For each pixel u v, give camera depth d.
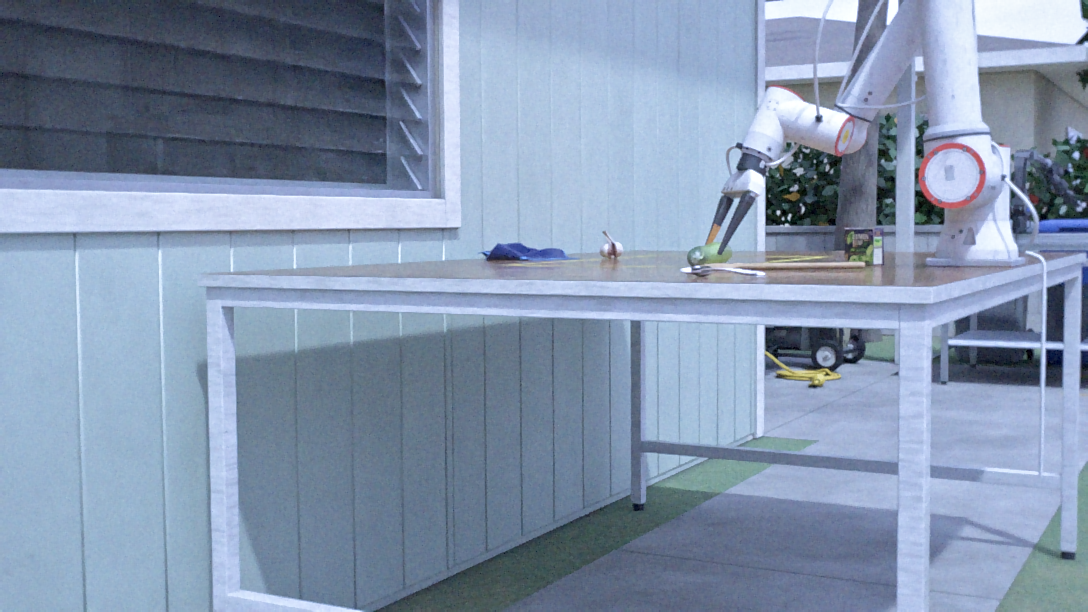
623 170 4.017
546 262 2.762
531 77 3.481
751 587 3.065
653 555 3.366
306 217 2.631
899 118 7.698
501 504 3.389
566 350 3.700
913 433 1.680
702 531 3.623
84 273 2.144
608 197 3.925
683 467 4.522
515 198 3.419
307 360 2.666
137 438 2.256
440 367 3.114
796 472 4.464
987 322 7.759
